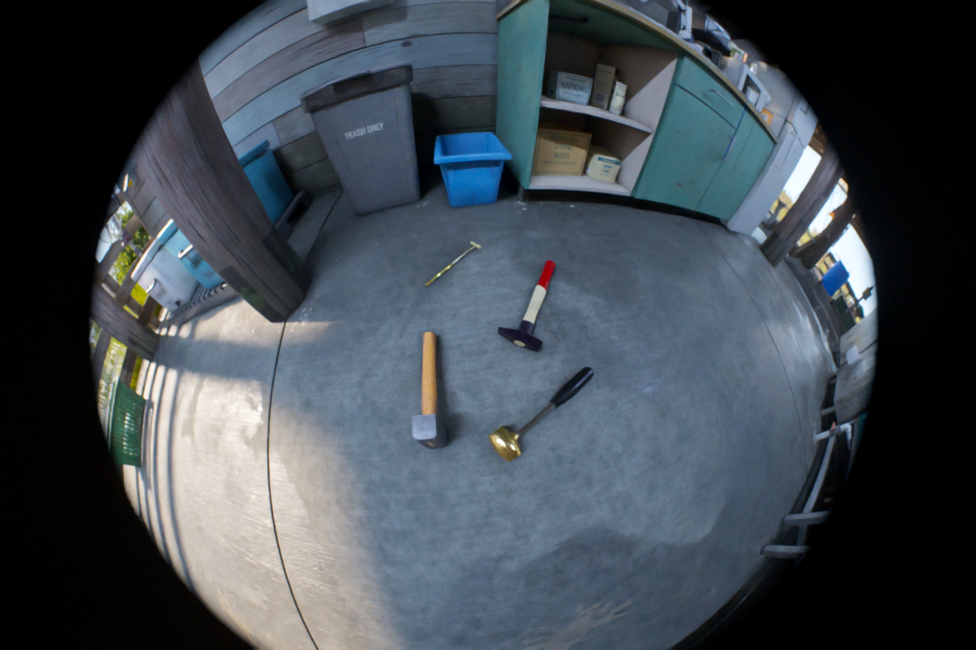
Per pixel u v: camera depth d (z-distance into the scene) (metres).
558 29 0.403
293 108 0.532
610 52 0.456
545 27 0.253
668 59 0.255
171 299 0.469
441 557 0.320
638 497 0.367
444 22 0.388
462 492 0.400
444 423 0.476
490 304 0.631
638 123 0.570
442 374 0.532
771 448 0.325
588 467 0.419
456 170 0.718
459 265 0.705
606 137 0.833
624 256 0.750
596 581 0.266
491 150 0.846
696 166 0.635
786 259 1.113
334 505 0.358
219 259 0.324
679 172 0.687
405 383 0.519
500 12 0.330
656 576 0.234
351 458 0.422
